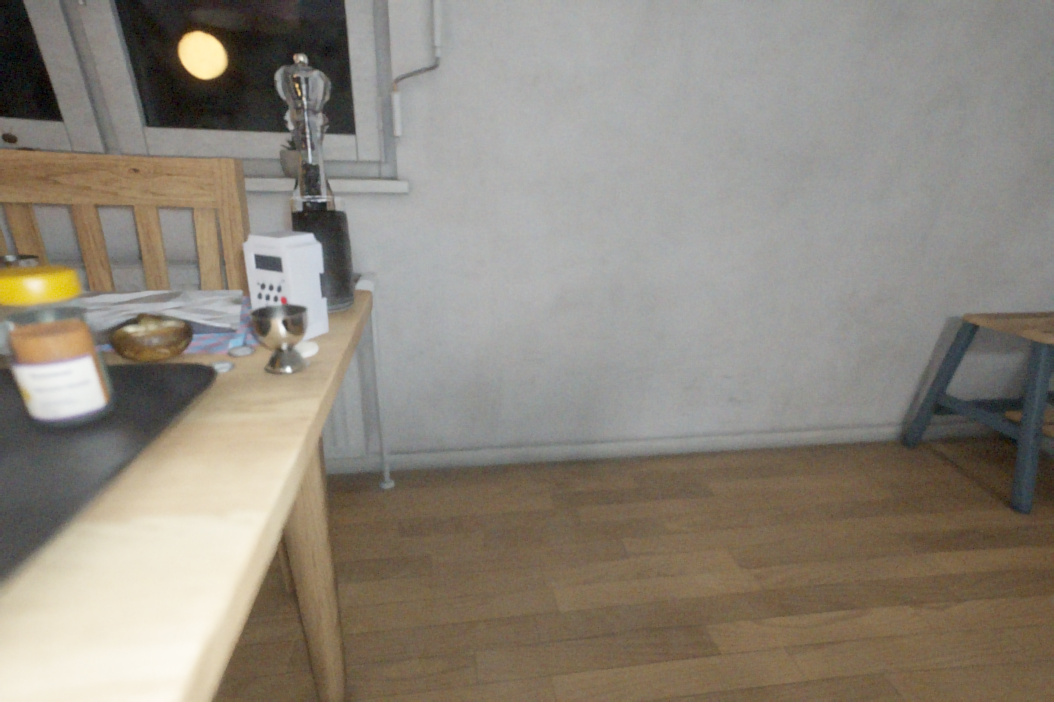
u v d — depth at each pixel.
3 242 0.821
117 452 0.315
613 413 1.635
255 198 1.250
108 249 1.245
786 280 1.551
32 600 0.220
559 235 1.397
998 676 1.003
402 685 0.936
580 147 1.319
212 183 0.816
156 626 0.207
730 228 1.462
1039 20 1.378
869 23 1.313
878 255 1.566
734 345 1.609
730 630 1.066
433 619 1.072
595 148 1.326
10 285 0.303
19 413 0.360
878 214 1.515
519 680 0.950
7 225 1.198
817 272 1.557
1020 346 1.778
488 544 1.288
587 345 1.533
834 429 1.785
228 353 0.485
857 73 1.355
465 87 1.229
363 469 1.563
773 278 1.542
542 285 1.443
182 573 0.233
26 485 0.284
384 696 0.916
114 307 0.625
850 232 1.523
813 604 1.137
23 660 0.195
